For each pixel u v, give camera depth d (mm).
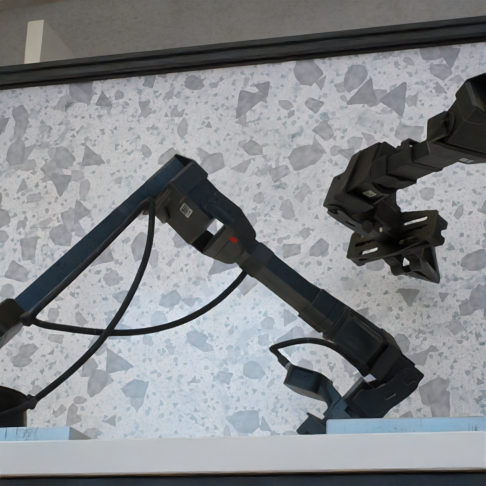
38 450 1026
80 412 1917
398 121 1942
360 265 1756
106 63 2092
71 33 4091
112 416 1901
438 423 960
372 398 1448
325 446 964
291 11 3868
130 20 4038
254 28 3888
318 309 1443
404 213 1712
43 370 1958
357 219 1666
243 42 2028
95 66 2089
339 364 1835
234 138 2007
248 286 1915
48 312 1990
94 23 4077
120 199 2024
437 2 3727
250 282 1916
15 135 2119
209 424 1857
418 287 1843
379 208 1646
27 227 2052
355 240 1755
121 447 1008
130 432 1885
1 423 1257
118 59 2081
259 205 1956
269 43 2015
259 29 3881
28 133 2114
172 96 2064
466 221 1858
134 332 1359
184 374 1894
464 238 1850
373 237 1699
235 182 1980
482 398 1764
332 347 1514
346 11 3810
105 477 1014
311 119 1982
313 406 1824
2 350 1988
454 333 1806
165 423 1875
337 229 1908
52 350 1965
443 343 1805
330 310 1448
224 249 1453
